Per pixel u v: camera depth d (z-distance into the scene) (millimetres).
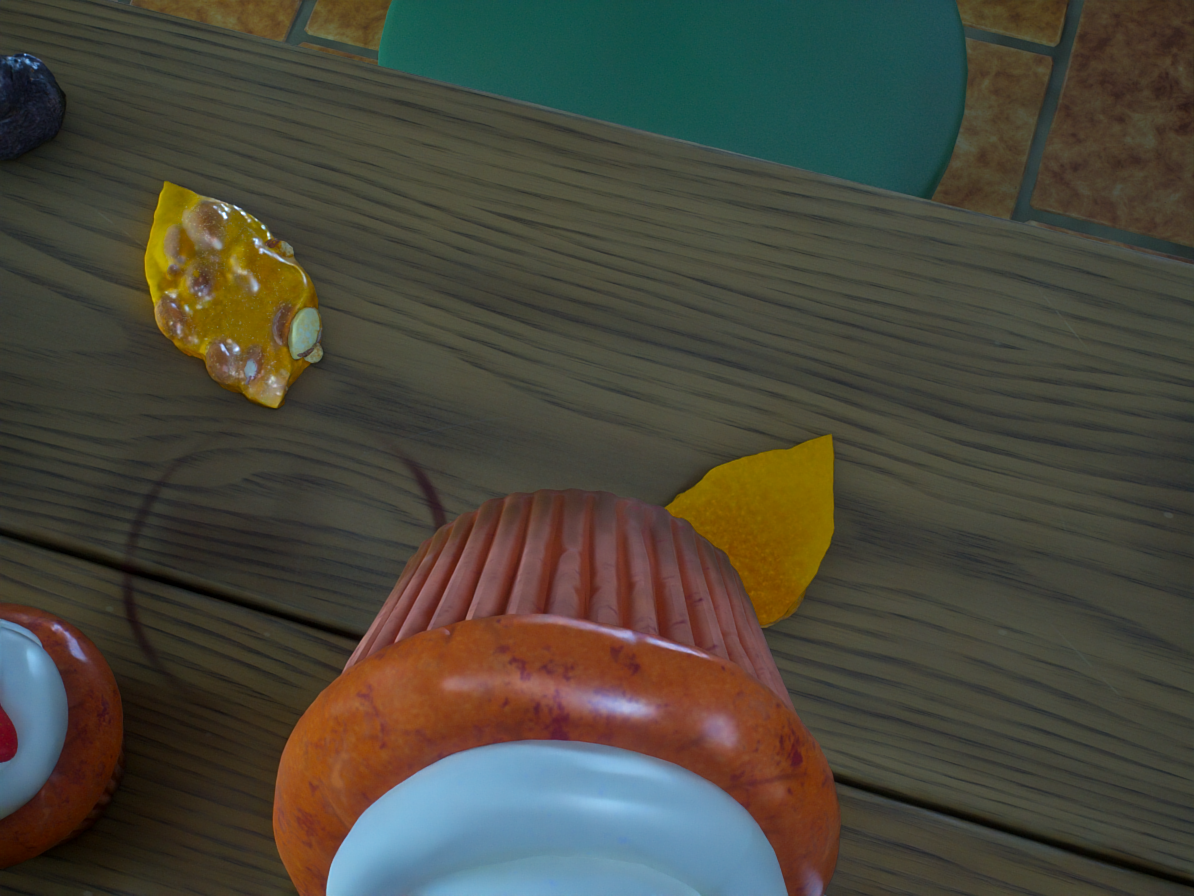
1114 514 551
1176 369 567
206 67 625
